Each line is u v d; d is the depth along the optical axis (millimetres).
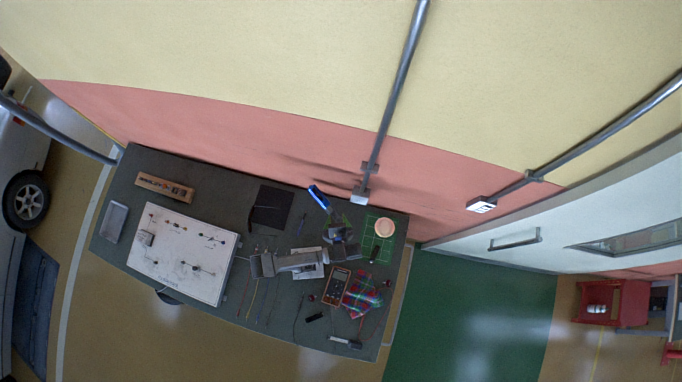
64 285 1863
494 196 822
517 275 1955
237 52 519
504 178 719
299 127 777
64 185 2218
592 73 297
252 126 849
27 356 1501
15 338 1545
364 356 1113
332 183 1198
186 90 719
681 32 133
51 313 1743
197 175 1402
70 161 2314
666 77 206
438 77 450
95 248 1251
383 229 1298
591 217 647
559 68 324
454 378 1698
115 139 1548
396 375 1730
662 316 1461
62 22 450
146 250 1218
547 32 280
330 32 420
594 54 266
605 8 197
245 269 1245
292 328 1157
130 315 1831
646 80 239
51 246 1986
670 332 946
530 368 1668
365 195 1118
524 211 839
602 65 273
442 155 707
